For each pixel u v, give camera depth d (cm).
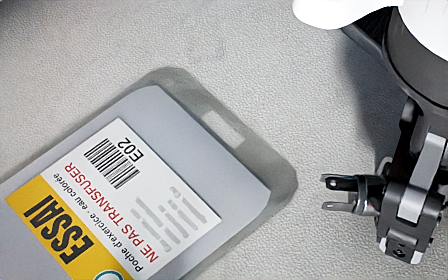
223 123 59.7
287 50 62.4
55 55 64.1
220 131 59.4
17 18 66.3
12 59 64.3
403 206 42.5
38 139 60.5
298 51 62.2
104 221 56.3
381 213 44.3
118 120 60.3
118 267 54.6
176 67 62.5
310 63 61.6
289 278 53.5
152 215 56.2
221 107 60.3
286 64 61.7
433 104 41.6
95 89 62.2
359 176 52.7
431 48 39.7
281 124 59.2
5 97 62.6
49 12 66.3
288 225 55.4
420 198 42.2
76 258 55.1
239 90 61.0
